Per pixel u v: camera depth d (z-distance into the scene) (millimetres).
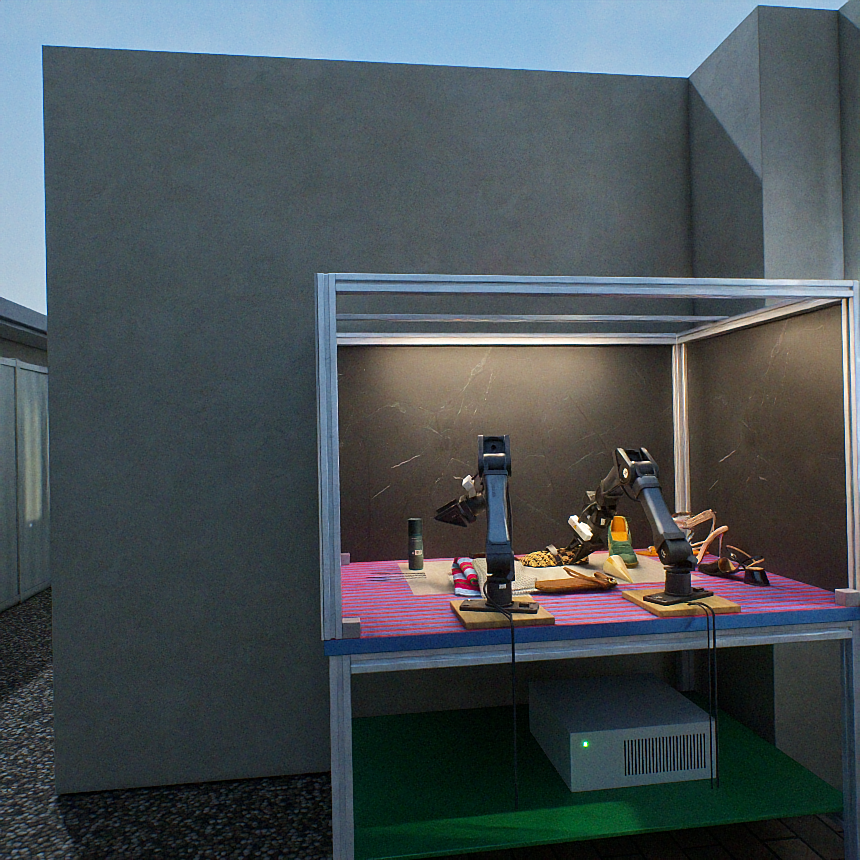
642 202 2619
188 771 2384
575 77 2589
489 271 2539
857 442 1681
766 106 2203
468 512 2035
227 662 2404
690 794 1802
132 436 2370
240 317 2420
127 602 2363
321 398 1492
